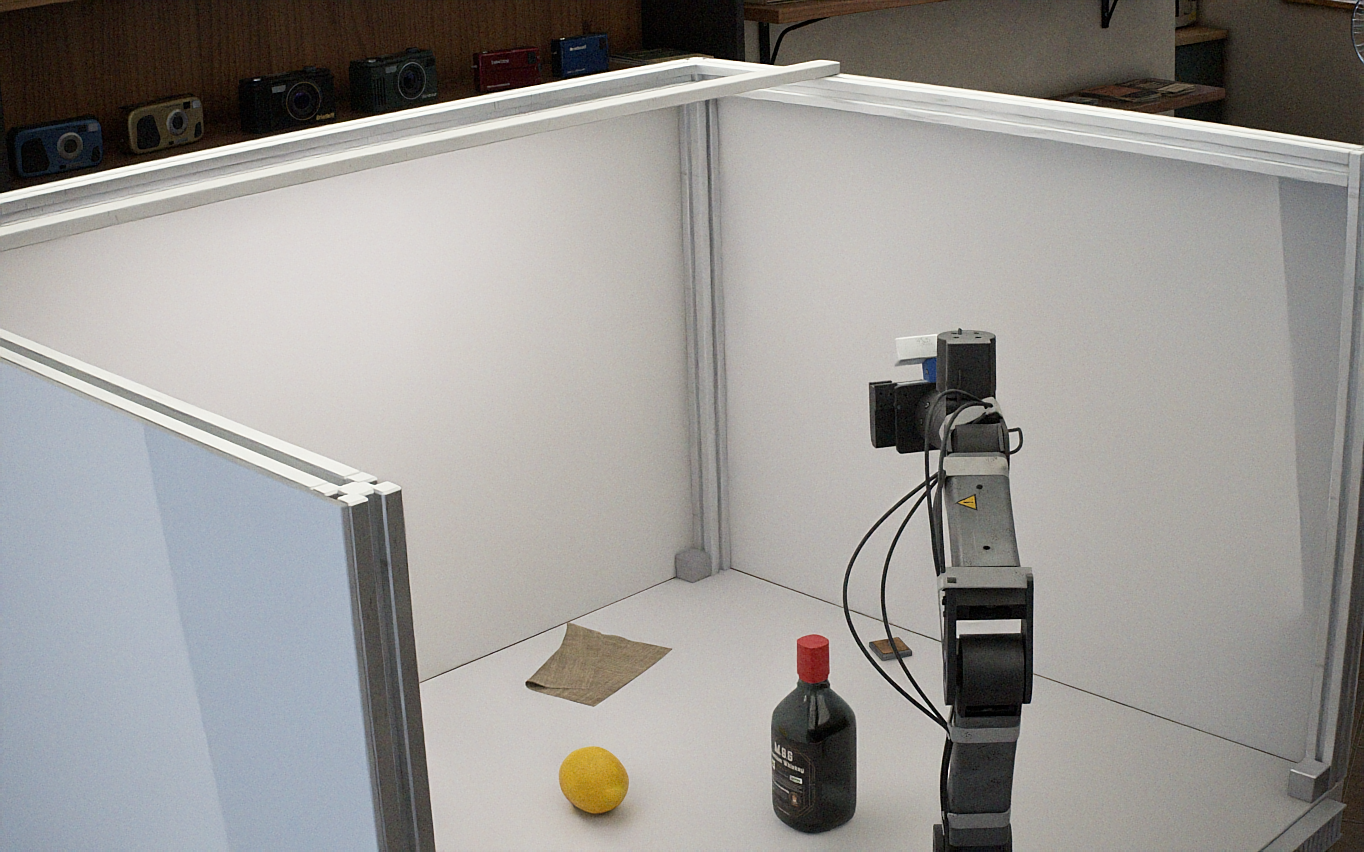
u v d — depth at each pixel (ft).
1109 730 8.045
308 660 4.005
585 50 10.293
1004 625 8.648
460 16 10.301
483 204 8.456
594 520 9.298
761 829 7.422
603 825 7.490
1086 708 8.246
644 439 9.429
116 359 7.325
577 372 9.038
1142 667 8.144
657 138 9.106
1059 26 13.697
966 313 8.391
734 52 10.611
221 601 4.220
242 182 6.550
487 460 8.755
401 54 9.614
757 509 9.614
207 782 4.504
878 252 8.666
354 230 8.003
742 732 8.185
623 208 9.041
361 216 8.014
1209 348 7.547
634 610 9.403
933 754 7.931
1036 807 7.478
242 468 4.010
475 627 8.895
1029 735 8.044
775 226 9.076
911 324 8.629
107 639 4.714
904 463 8.853
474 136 7.216
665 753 8.032
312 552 3.886
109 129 9.093
